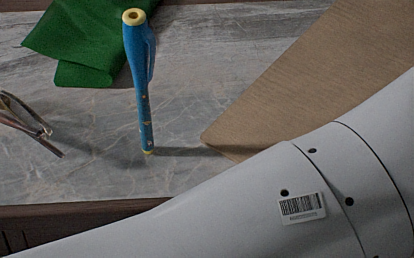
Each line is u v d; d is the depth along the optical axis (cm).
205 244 31.8
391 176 32.8
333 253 32.3
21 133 64.8
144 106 58.7
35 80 69.0
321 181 32.8
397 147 33.0
